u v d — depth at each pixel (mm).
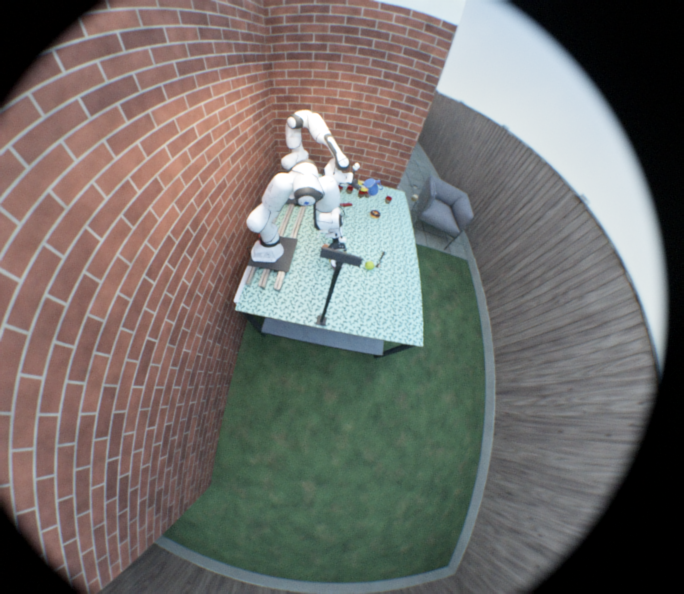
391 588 587
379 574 768
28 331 170
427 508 1104
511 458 887
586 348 509
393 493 1226
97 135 220
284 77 900
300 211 1404
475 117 1600
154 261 621
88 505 202
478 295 2033
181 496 789
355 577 777
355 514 1154
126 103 242
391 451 1412
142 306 596
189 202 733
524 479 638
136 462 503
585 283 560
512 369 1284
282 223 1348
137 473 491
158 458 655
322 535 1058
